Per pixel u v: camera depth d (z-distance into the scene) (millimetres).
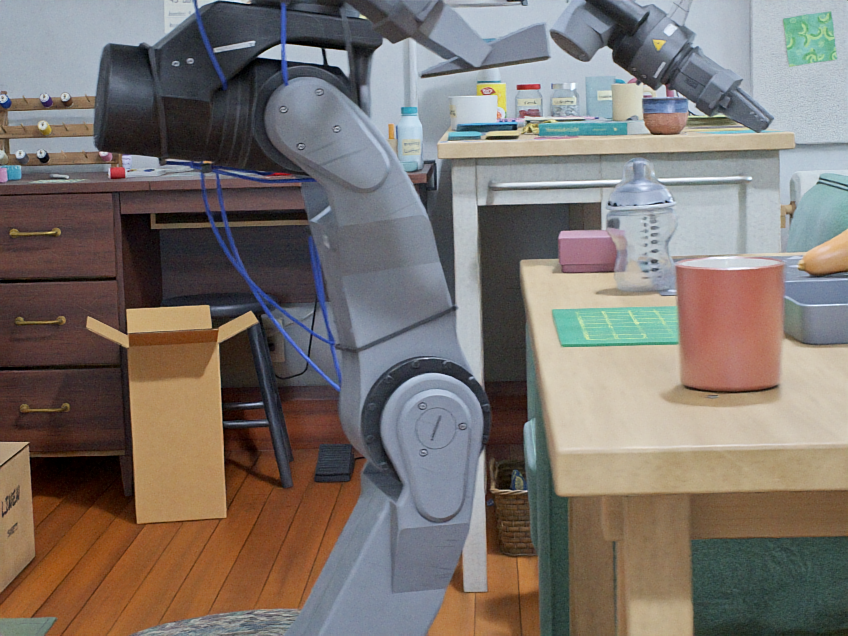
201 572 3626
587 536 2105
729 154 3297
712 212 3312
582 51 2243
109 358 4260
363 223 1866
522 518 3657
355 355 1926
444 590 1965
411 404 1882
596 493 1138
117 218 4235
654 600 1257
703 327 1310
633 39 2220
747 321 1301
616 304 1840
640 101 4331
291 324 4734
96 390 4272
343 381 1997
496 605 3338
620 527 1291
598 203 3430
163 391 4012
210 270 4739
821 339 1528
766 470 1132
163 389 4012
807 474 1131
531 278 2101
